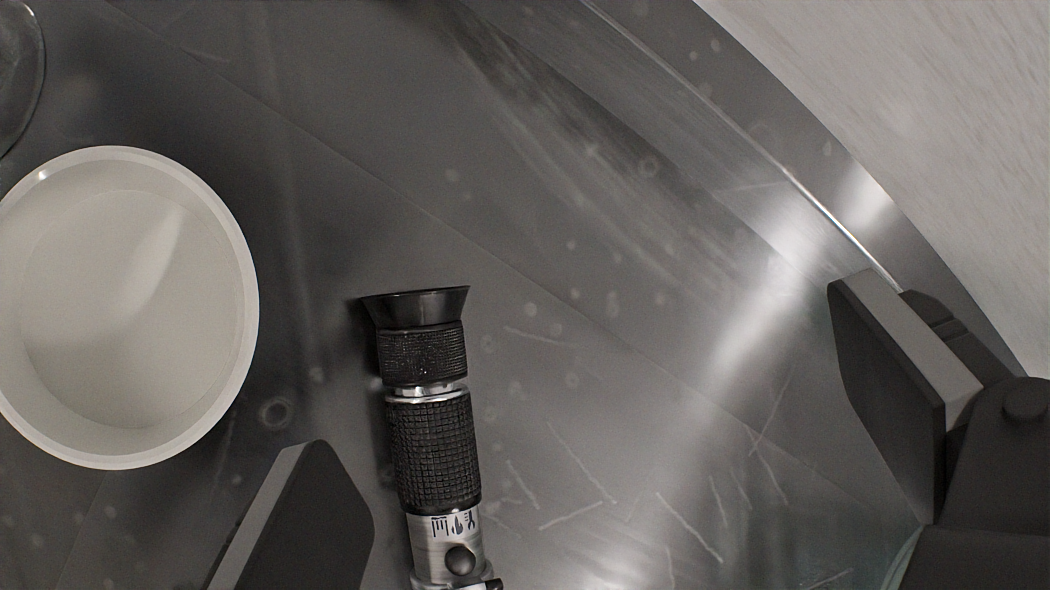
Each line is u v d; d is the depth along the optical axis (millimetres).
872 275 90
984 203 250
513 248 266
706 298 300
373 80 248
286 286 233
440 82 258
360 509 116
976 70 194
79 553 198
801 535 320
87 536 200
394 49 251
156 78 217
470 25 263
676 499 290
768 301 314
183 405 212
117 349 204
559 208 274
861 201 277
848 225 275
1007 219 248
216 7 225
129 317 206
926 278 296
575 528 271
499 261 264
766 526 311
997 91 196
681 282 295
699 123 262
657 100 262
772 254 317
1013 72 184
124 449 176
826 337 329
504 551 259
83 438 177
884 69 223
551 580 266
